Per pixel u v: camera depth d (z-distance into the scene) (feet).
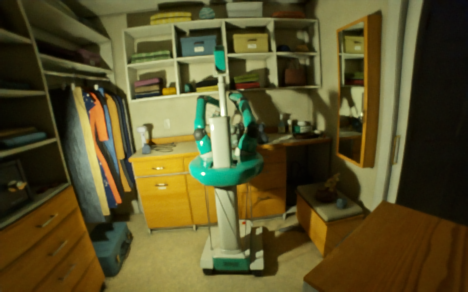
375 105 4.626
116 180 6.106
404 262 2.208
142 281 5.109
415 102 4.492
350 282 2.057
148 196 6.765
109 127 5.902
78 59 5.484
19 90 3.075
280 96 8.228
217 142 4.507
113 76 7.233
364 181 5.463
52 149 3.888
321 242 5.390
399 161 4.334
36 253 3.017
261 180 7.061
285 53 6.856
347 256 2.430
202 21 6.330
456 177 4.979
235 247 5.107
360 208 5.172
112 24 6.874
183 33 7.274
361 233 2.806
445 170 4.956
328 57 6.558
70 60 4.638
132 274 5.344
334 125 6.798
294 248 6.070
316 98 7.809
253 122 5.221
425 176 5.000
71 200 4.024
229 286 4.913
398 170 4.379
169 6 6.913
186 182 6.817
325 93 7.112
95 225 6.949
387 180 4.643
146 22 7.015
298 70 7.366
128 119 7.786
